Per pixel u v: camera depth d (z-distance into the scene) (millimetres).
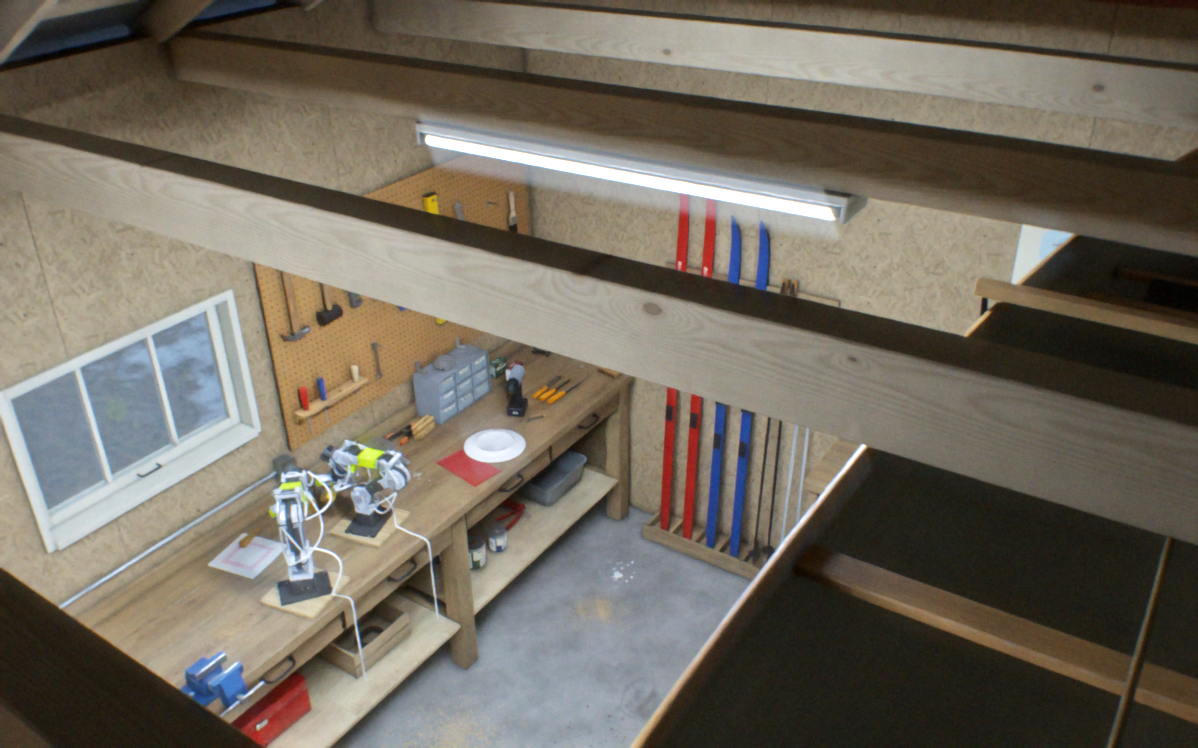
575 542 5267
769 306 1332
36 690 768
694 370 1392
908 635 1677
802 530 1481
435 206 4380
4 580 883
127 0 2888
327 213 1699
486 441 4432
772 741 1381
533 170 4950
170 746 720
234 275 3651
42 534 3256
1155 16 3221
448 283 1601
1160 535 1955
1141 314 1921
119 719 742
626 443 5238
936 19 3615
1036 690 1624
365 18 3851
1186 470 1069
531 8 3446
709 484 5143
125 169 1995
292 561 3529
